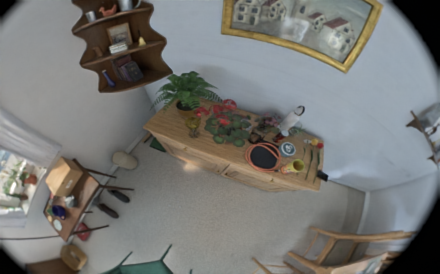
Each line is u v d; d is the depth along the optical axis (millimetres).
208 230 972
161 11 416
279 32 343
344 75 349
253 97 794
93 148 951
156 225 983
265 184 912
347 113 492
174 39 598
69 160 673
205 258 755
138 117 1378
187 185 1267
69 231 374
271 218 1014
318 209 987
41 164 445
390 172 439
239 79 715
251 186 1251
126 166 1204
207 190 1236
